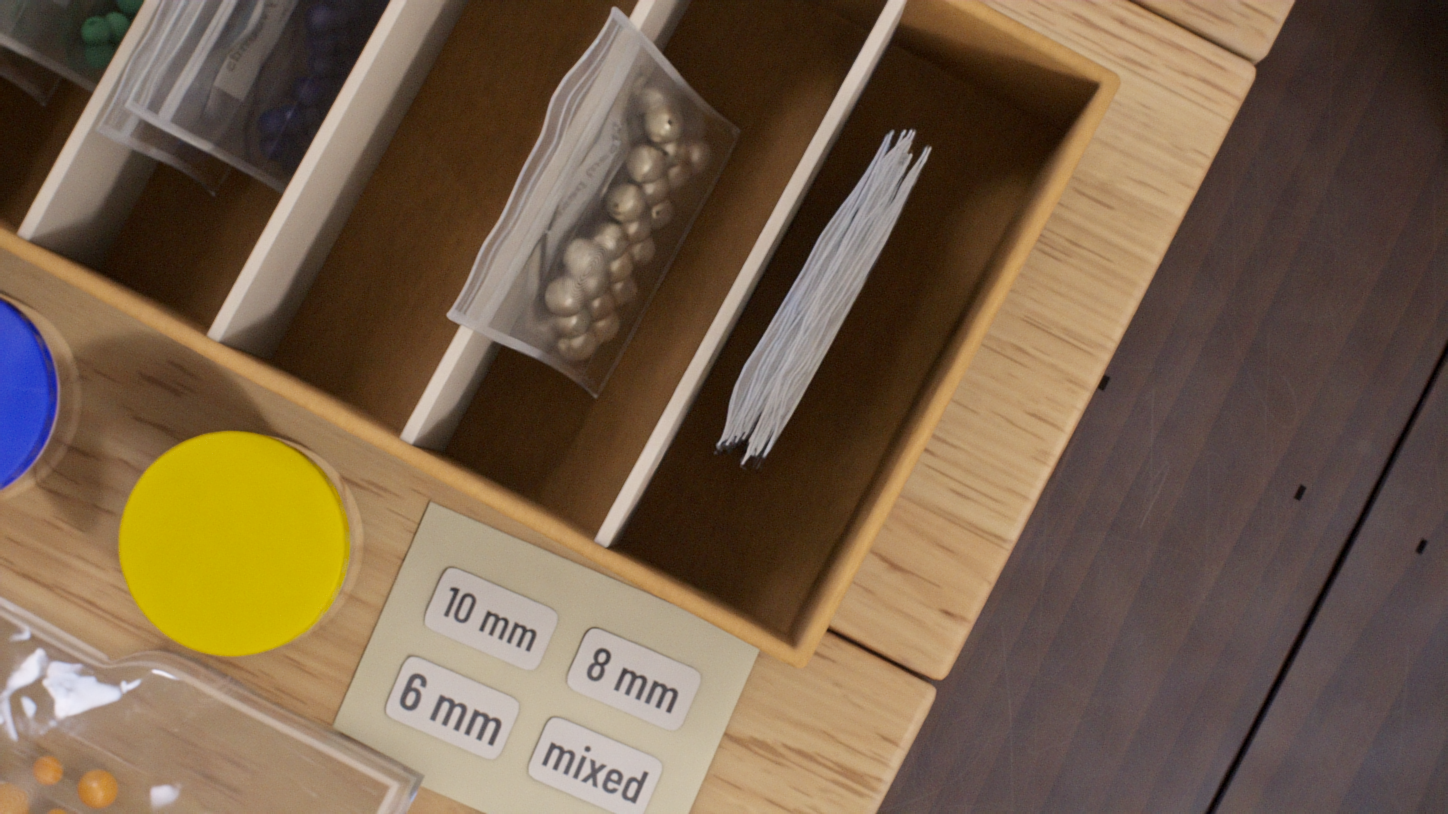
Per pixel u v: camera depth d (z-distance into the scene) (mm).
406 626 618
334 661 619
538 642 618
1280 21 624
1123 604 1368
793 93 619
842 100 554
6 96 620
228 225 619
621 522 560
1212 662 1367
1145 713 1366
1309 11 1377
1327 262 1373
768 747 618
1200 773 1365
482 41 620
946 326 618
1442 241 1373
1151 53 623
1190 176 622
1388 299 1372
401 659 618
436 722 617
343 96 554
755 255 553
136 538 586
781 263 618
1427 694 1366
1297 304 1372
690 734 618
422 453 549
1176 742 1366
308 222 577
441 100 619
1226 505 1369
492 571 619
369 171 613
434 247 618
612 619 618
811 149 554
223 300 618
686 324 618
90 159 566
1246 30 623
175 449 586
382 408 617
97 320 621
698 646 618
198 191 619
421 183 619
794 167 619
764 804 618
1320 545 1369
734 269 618
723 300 618
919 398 598
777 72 620
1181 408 1371
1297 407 1371
